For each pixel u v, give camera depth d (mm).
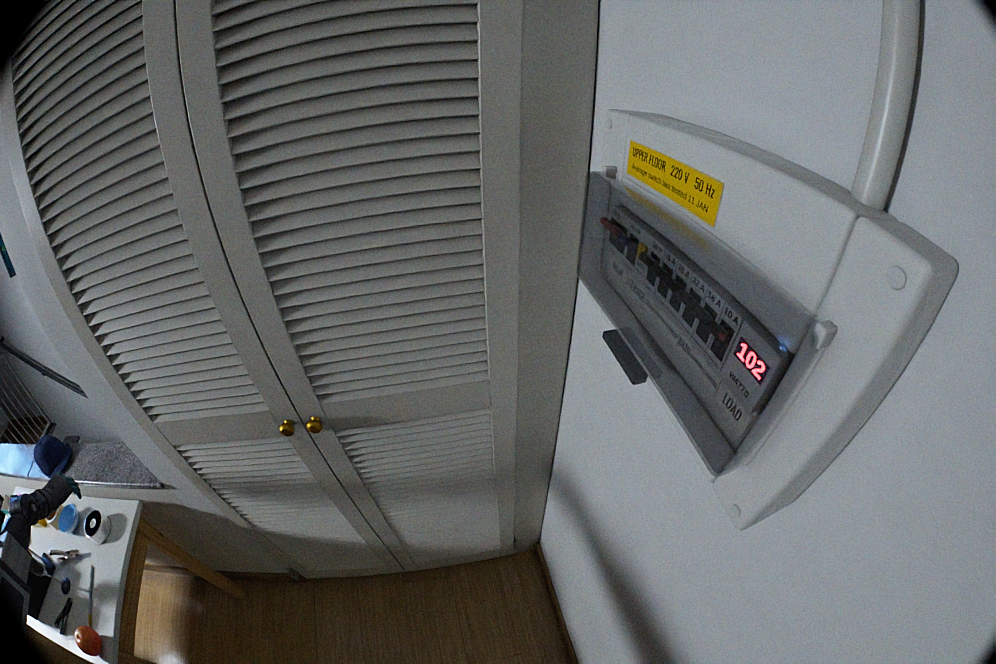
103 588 437
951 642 58
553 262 596
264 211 415
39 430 1392
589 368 638
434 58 358
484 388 704
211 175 357
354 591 1208
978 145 66
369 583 1243
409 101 385
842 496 180
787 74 173
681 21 249
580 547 817
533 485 1030
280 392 594
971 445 89
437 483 887
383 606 1174
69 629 279
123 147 286
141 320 432
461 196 480
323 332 553
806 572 203
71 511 546
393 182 448
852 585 156
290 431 622
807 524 210
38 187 229
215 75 286
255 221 425
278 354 547
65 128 212
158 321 451
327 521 898
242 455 675
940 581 87
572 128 468
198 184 357
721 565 314
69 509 542
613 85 395
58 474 423
